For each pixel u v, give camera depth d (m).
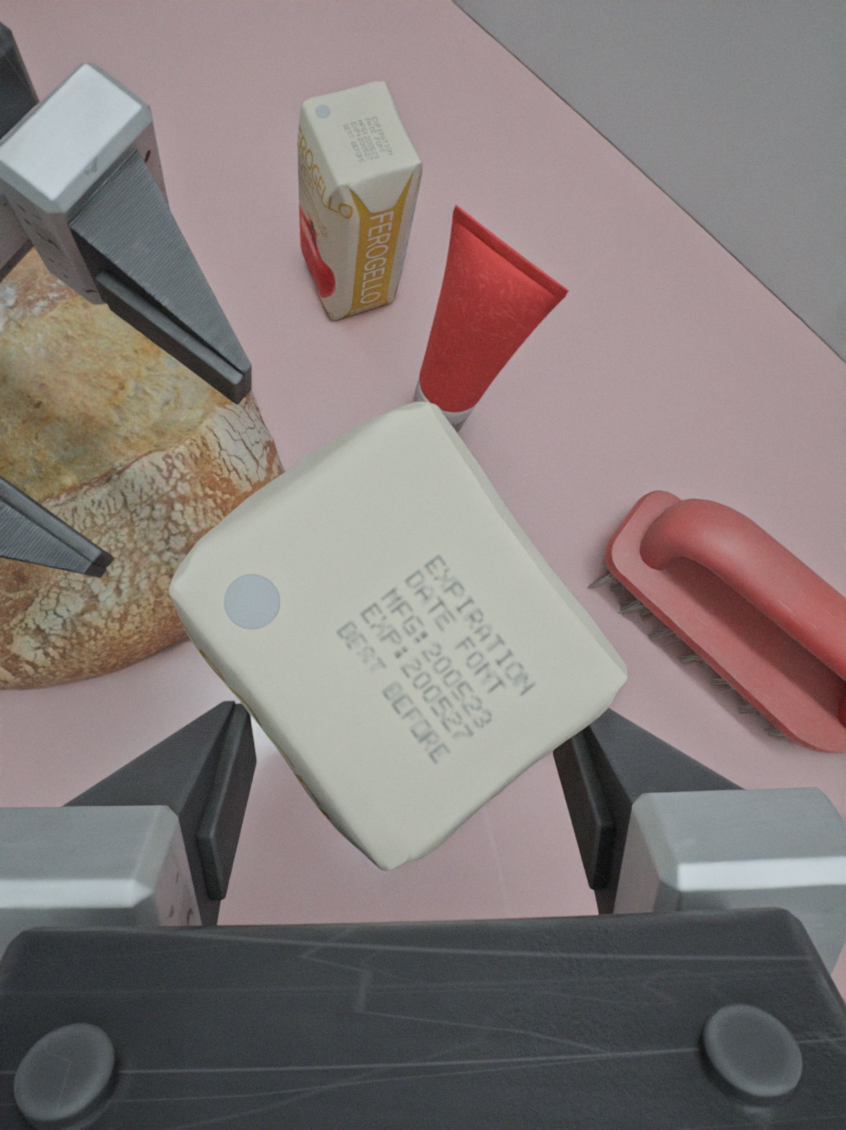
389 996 0.051
